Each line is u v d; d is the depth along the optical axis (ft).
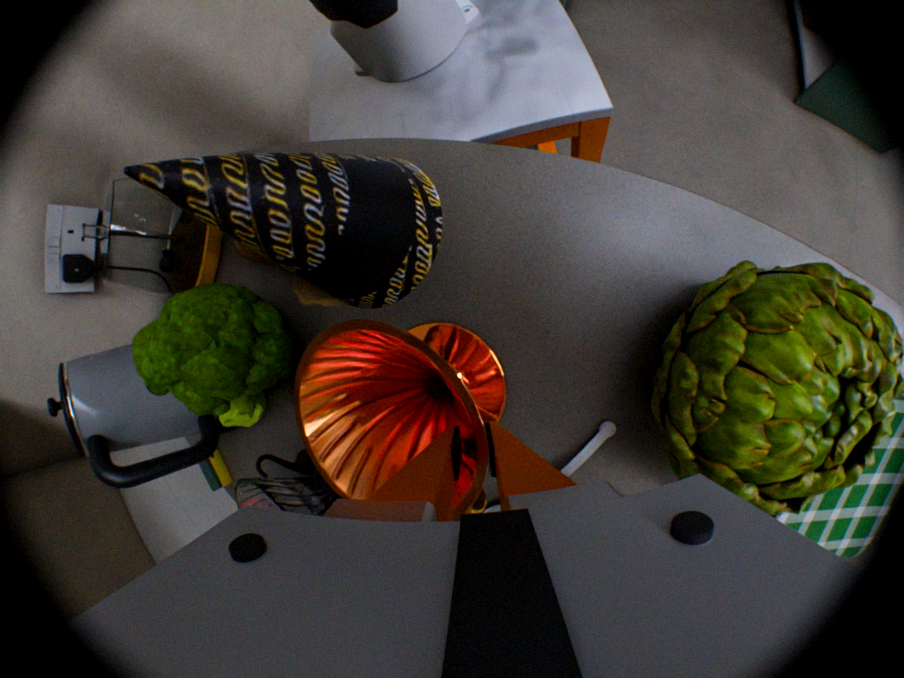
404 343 0.397
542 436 0.599
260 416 0.953
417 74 0.868
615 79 2.586
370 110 0.975
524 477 0.230
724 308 0.281
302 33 1.413
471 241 0.619
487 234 0.603
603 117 0.712
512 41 0.727
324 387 0.509
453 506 0.385
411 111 0.907
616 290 0.513
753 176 2.093
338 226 0.461
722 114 2.105
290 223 0.403
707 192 2.399
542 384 0.590
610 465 0.543
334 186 0.435
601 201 0.503
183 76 0.938
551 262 0.558
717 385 0.257
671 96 2.343
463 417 0.453
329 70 1.047
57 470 0.734
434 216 0.616
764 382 0.205
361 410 0.570
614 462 0.539
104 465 0.489
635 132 2.636
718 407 0.250
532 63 0.719
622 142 2.724
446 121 0.862
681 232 0.447
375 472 0.511
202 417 0.916
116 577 0.549
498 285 0.606
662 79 2.334
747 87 1.841
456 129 0.853
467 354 0.636
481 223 0.605
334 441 0.517
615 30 2.403
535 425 0.603
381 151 0.684
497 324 0.616
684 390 0.301
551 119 0.735
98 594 0.427
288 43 1.379
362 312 0.752
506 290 0.601
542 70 0.712
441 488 0.246
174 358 0.500
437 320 0.669
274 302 0.905
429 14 0.646
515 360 0.608
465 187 0.610
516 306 0.596
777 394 0.194
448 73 0.834
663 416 0.411
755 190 2.115
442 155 0.621
